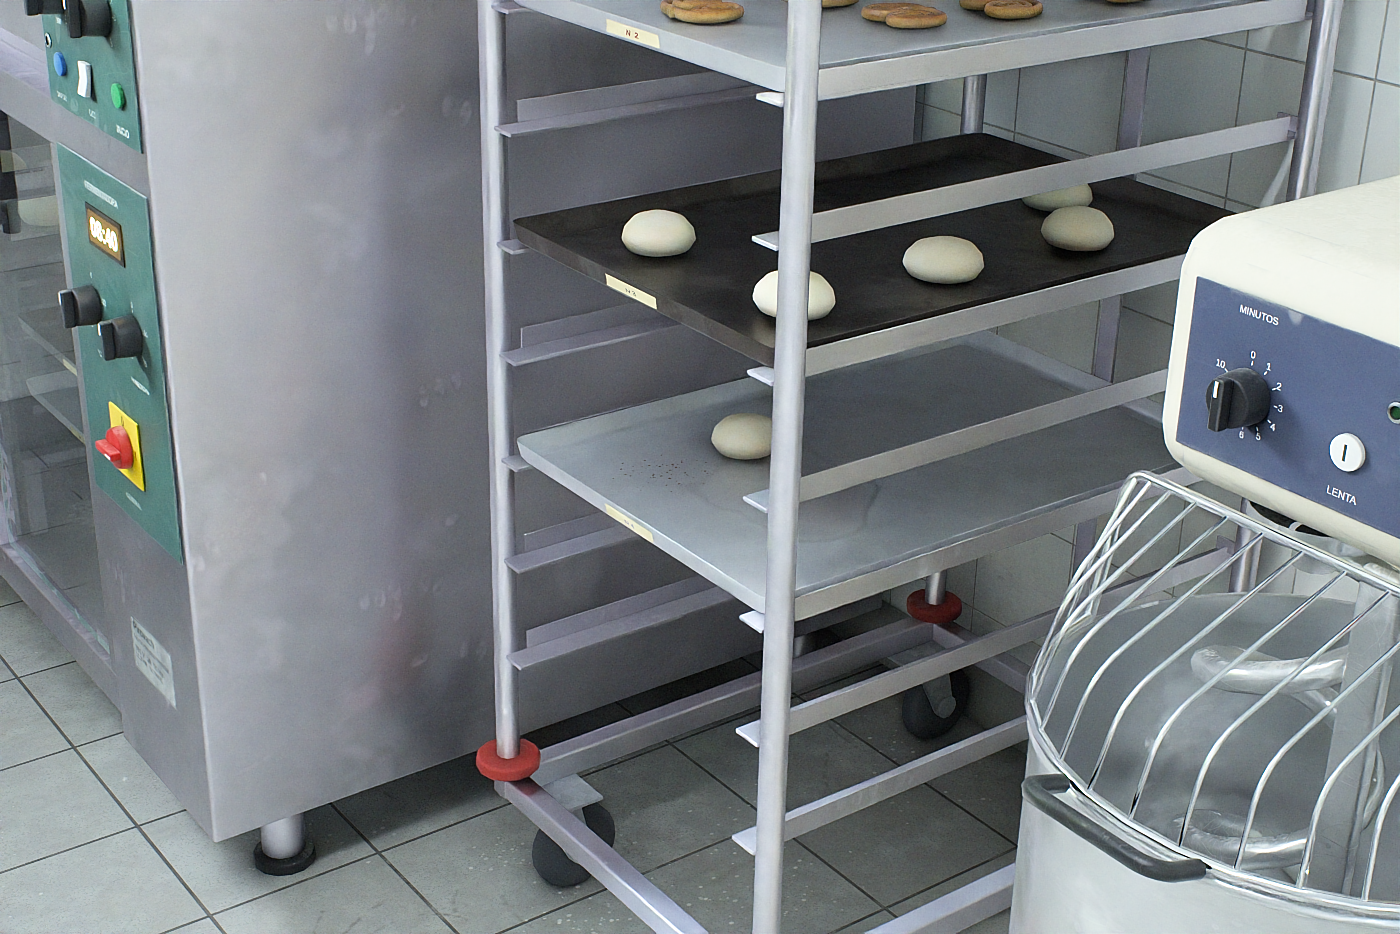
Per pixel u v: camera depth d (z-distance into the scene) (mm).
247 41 1775
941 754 1876
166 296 1814
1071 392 2123
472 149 1954
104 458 2054
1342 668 1330
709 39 1639
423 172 1930
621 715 2497
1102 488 1857
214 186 1805
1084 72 2108
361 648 2084
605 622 2278
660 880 2185
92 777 2346
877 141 2271
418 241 1953
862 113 2243
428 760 2192
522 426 2109
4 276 2463
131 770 2361
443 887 2166
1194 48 1982
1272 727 1552
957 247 1748
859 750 2435
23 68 2084
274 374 1909
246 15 1766
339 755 2116
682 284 1747
